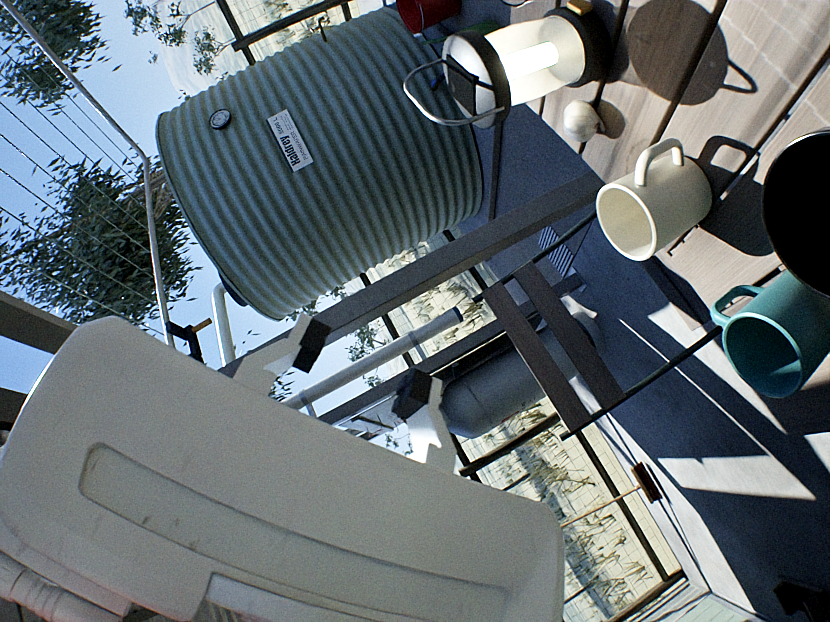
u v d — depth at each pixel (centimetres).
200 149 199.0
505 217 115.3
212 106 206.3
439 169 240.7
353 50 213.3
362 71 209.0
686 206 31.7
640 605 245.9
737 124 26.0
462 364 230.6
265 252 225.9
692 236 38.1
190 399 10.6
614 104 38.8
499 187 259.5
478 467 308.5
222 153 201.6
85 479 7.8
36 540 6.1
